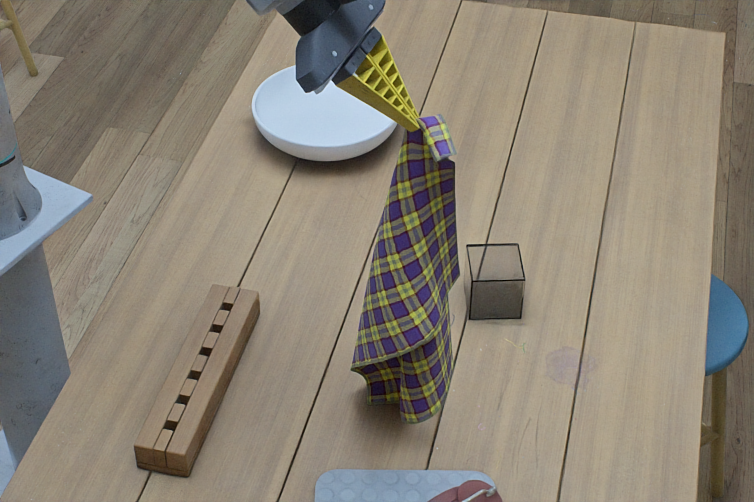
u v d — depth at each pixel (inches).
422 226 57.26
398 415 67.42
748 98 141.11
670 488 63.88
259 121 82.67
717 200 127.68
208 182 82.24
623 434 66.51
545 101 89.28
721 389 92.24
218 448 65.68
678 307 73.71
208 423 66.36
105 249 121.62
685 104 89.09
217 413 67.47
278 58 93.25
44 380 84.76
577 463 65.05
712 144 85.59
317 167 83.49
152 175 130.24
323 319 72.83
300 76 51.03
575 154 84.68
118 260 120.45
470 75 91.69
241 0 156.49
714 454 96.78
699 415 67.52
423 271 58.33
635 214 80.02
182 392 66.18
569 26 96.77
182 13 154.13
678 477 64.41
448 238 59.37
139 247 121.88
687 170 83.43
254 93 85.11
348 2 50.50
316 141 84.76
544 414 67.52
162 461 63.81
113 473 64.43
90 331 113.35
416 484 63.80
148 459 63.98
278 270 75.94
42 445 65.77
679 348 71.23
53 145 134.05
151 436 63.95
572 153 84.76
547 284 75.13
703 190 81.87
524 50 94.22
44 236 76.31
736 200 127.64
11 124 73.88
